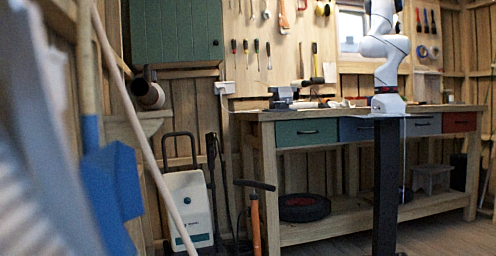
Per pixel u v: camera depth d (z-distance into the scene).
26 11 0.278
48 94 0.300
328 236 1.951
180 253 1.835
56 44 0.694
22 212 0.261
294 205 2.038
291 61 2.264
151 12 1.721
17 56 0.283
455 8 2.644
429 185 2.304
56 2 0.508
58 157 0.313
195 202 1.843
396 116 1.396
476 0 2.559
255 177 2.415
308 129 1.761
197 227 1.842
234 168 2.357
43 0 0.482
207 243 1.878
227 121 2.217
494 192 2.684
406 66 2.572
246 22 2.127
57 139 0.310
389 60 1.447
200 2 1.790
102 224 0.493
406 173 2.794
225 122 2.214
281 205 2.043
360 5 2.442
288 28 2.175
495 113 2.588
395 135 1.519
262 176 1.780
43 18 0.573
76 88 0.867
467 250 1.859
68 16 0.592
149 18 1.724
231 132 2.308
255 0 2.117
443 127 2.050
